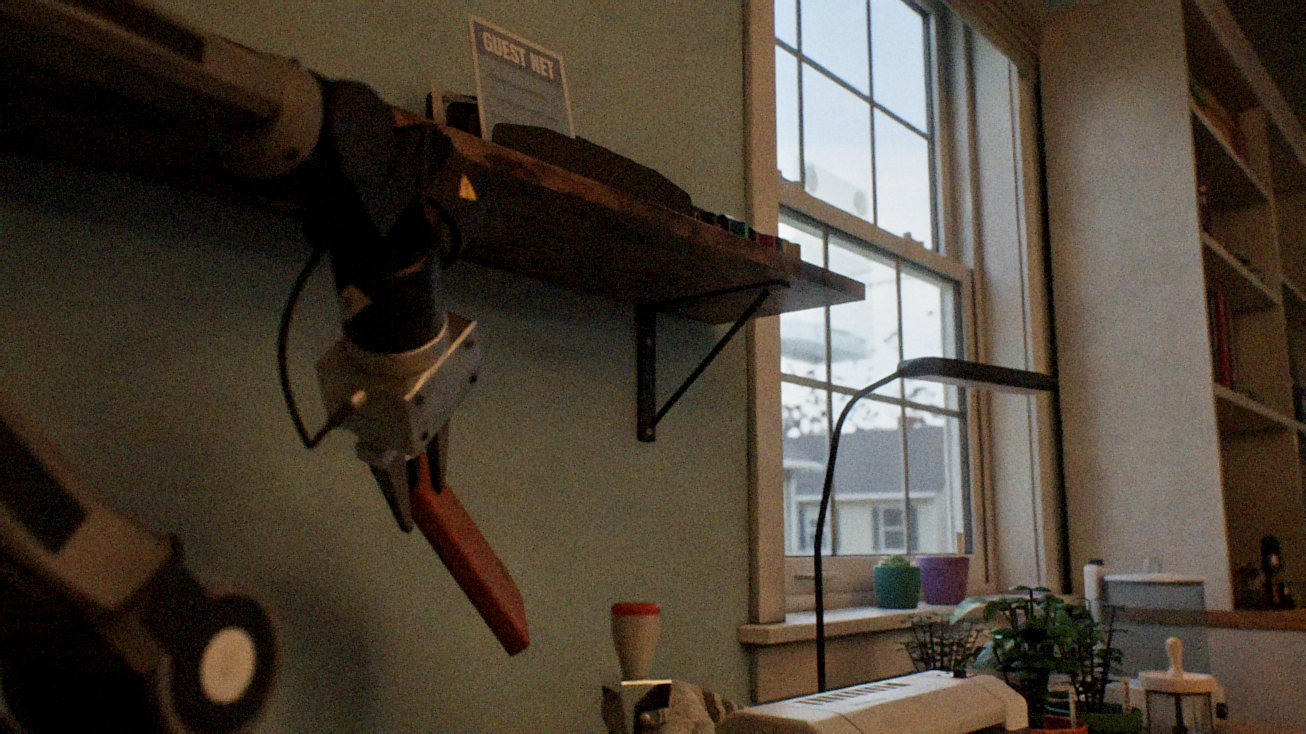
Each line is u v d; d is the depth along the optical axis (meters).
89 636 0.351
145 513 0.753
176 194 0.796
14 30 0.369
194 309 0.797
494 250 0.966
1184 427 1.998
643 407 1.173
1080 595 2.081
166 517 0.764
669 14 1.300
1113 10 2.189
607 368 1.145
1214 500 1.949
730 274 1.050
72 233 0.735
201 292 0.802
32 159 0.720
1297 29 3.191
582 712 1.062
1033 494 2.046
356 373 0.588
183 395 0.783
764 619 1.291
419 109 0.983
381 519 0.904
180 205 0.797
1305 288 3.299
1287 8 3.066
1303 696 1.820
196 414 0.789
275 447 0.836
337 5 0.925
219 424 0.802
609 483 1.128
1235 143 2.633
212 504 0.792
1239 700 1.881
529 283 1.068
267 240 0.849
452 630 0.949
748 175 1.383
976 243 2.170
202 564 0.781
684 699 1.017
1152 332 2.057
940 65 2.239
